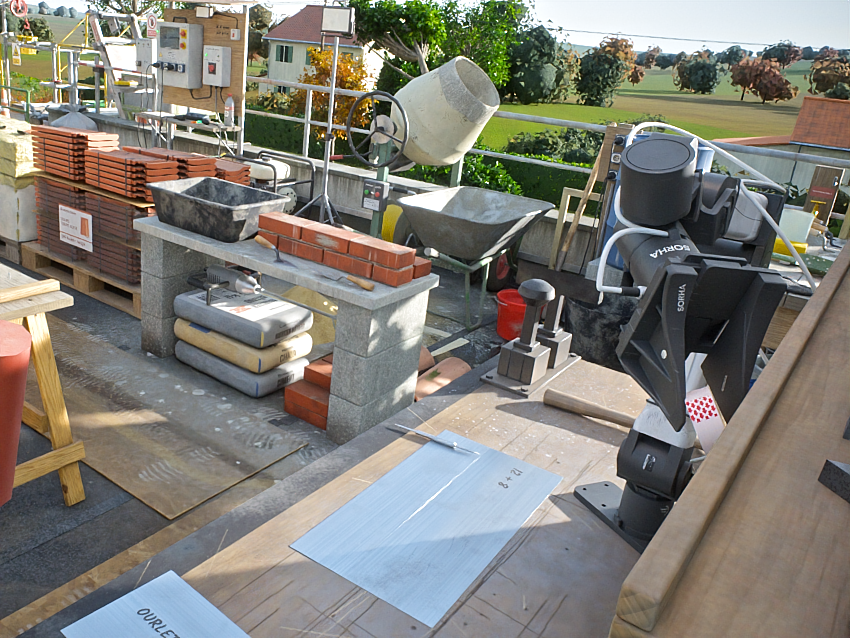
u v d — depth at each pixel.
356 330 2.611
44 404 2.250
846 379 0.448
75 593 1.950
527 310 1.380
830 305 0.594
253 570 0.860
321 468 1.073
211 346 3.144
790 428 0.379
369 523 0.961
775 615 0.246
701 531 0.269
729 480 0.303
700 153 3.693
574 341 3.788
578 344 3.768
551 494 1.061
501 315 3.949
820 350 0.492
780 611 0.248
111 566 2.057
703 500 0.282
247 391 3.053
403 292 2.644
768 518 0.300
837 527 0.298
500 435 1.212
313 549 0.903
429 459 1.122
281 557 0.885
